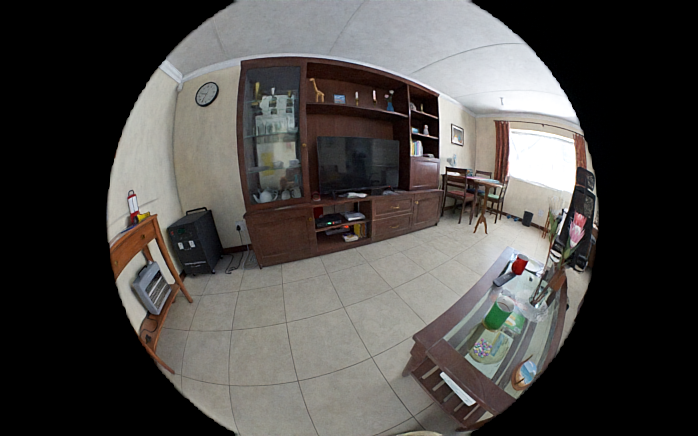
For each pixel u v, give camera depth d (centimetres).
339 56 127.6
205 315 70.8
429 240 180.8
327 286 116.7
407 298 101.2
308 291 110.8
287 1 31.2
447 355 29.0
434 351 31.4
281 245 133.4
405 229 190.4
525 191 199.1
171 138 83.7
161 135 65.0
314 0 37.0
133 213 35.2
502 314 28.7
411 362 42.0
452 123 237.6
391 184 182.3
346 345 70.0
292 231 134.0
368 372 54.3
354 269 136.9
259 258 127.7
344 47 110.0
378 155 163.9
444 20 45.4
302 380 48.4
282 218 126.9
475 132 277.6
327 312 92.7
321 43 99.6
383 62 139.6
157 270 50.0
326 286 116.6
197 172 115.7
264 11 34.6
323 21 65.8
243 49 74.9
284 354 61.3
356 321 85.9
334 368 56.6
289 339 71.1
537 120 126.0
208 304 81.1
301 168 129.6
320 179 147.4
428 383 37.0
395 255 155.4
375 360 60.6
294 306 95.9
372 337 74.5
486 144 262.1
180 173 104.8
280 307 93.7
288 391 41.2
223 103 104.8
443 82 164.5
